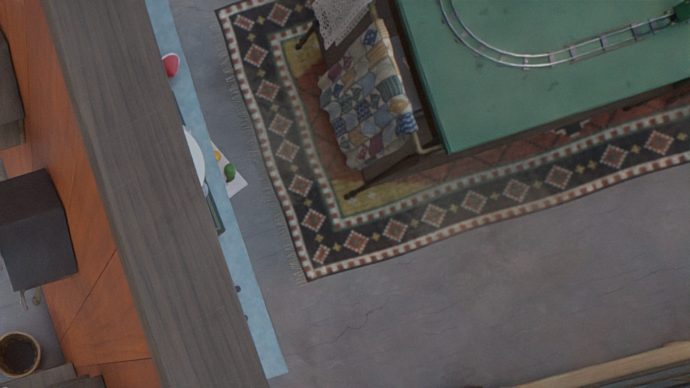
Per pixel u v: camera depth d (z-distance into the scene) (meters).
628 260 2.875
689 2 2.093
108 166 0.573
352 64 2.398
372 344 2.856
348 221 2.890
